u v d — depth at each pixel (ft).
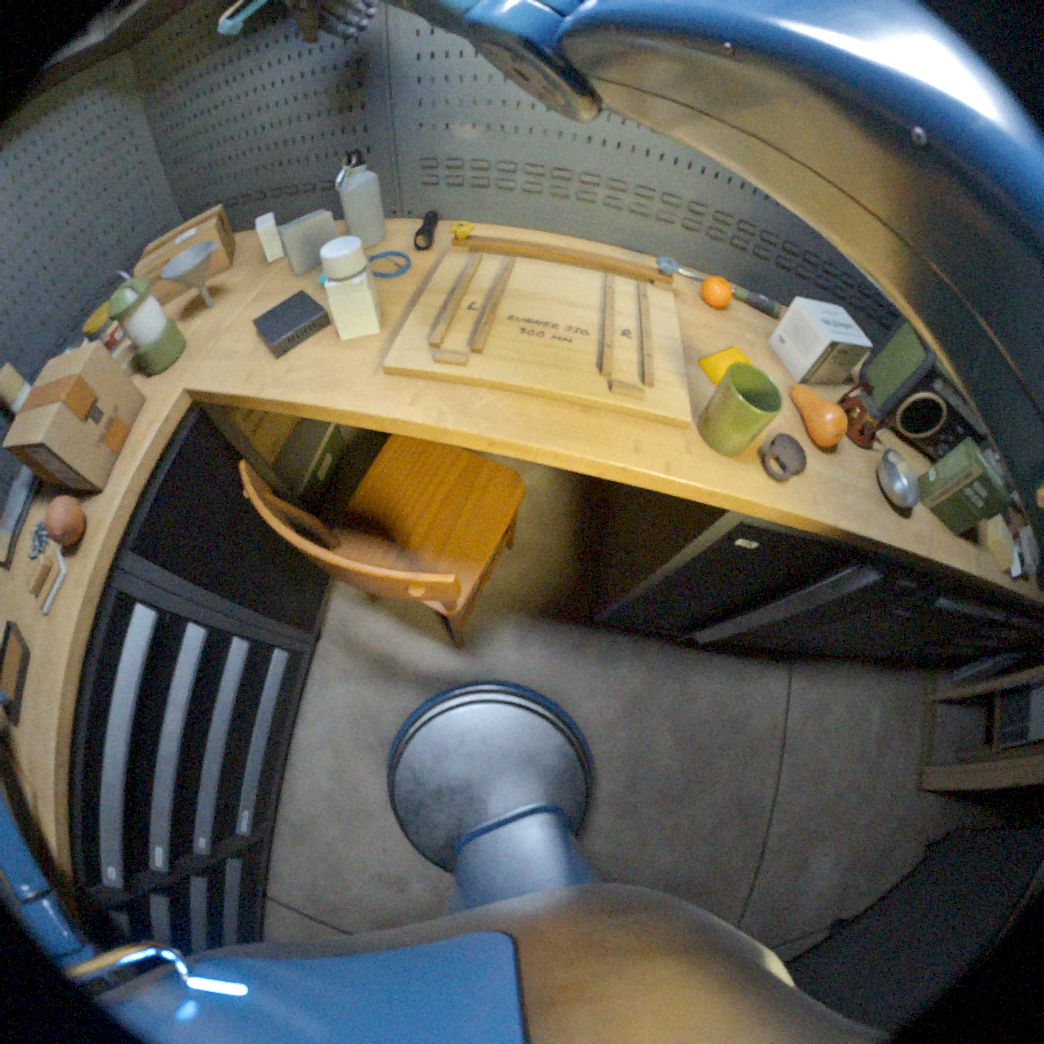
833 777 3.384
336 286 1.401
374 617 4.129
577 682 3.977
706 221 1.836
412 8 0.393
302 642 3.490
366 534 2.970
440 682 3.891
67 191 0.765
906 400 1.486
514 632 4.174
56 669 0.844
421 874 2.931
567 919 0.314
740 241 1.856
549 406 1.544
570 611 4.308
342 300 1.469
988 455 1.512
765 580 2.226
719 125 0.266
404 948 0.290
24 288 0.816
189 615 1.877
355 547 2.919
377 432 5.154
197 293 1.903
